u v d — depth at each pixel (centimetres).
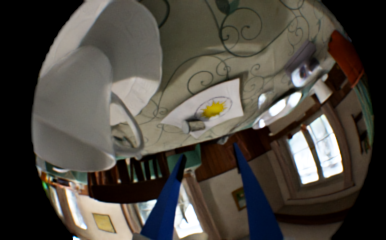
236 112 21.9
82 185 56.4
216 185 170.8
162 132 20.1
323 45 7.0
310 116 107.1
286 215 105.5
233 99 17.7
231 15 5.5
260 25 6.5
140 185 31.5
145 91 8.5
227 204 154.5
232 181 178.4
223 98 16.6
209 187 167.3
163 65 8.7
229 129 32.6
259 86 16.9
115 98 6.2
